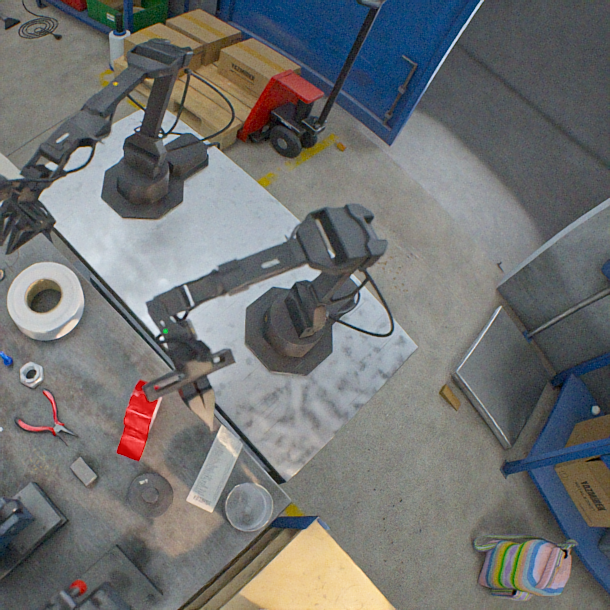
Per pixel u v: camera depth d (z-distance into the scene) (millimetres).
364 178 2168
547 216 2269
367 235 696
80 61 2262
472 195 2226
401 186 2179
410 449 1908
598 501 1545
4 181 721
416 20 1509
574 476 1610
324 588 914
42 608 926
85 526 965
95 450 995
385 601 913
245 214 1191
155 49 763
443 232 2140
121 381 1026
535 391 1917
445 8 1418
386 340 1145
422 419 1936
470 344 2022
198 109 2028
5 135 2121
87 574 903
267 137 2138
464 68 2507
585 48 2598
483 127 2384
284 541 1057
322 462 1878
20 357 1025
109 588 710
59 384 1018
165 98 911
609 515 1533
